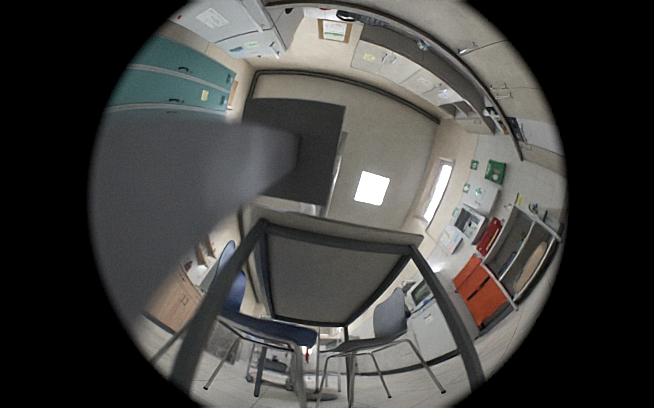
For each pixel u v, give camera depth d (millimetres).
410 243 493
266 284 539
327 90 1982
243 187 137
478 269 844
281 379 739
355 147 2395
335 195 2752
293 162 376
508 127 320
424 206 2605
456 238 1453
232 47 448
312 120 371
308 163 422
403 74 926
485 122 764
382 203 2822
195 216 68
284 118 366
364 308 651
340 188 2697
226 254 490
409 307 1872
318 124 376
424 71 711
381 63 881
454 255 1406
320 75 1855
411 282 1980
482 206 1008
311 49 1133
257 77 1731
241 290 592
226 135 87
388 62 823
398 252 457
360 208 2864
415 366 602
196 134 55
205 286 4823
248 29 301
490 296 499
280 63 1537
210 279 4359
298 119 369
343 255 506
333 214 2915
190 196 62
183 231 56
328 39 886
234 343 306
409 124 2176
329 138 393
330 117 368
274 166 229
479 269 829
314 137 391
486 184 963
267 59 1365
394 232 475
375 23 290
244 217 2958
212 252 1795
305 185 449
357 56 876
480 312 509
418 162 2466
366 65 1003
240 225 2962
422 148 2347
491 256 680
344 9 209
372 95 1997
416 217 2674
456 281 1109
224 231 2369
